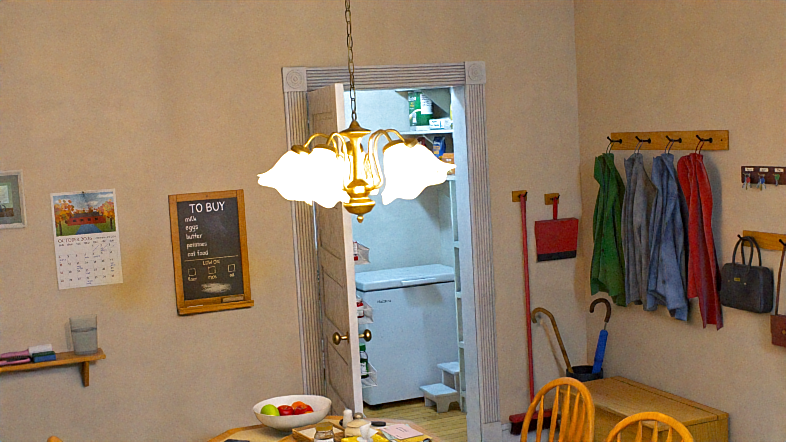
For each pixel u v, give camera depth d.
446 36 5.362
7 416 4.666
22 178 4.598
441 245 7.523
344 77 5.144
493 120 5.501
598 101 5.504
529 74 5.564
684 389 5.041
